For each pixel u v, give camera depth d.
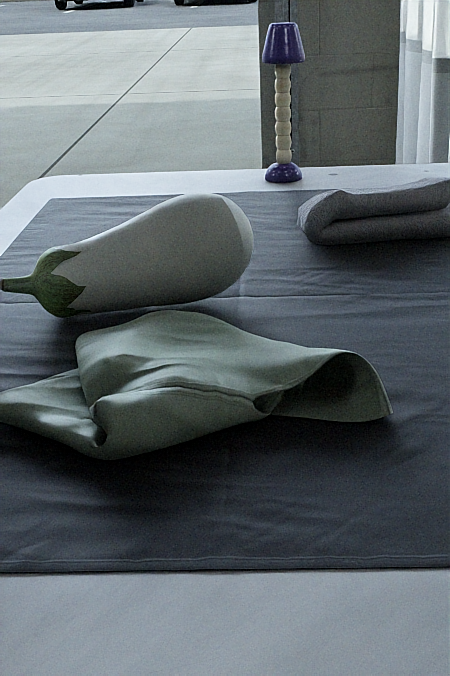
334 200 0.797
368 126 3.715
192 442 0.492
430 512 0.422
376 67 3.631
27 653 0.348
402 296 0.686
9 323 0.667
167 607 0.369
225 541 0.406
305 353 0.530
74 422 0.491
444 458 0.466
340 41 3.600
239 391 0.500
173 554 0.400
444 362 0.574
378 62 3.624
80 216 0.941
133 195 1.019
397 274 0.733
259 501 0.437
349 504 0.431
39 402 0.515
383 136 3.728
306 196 0.980
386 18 3.563
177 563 0.394
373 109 3.690
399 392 0.538
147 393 0.480
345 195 0.798
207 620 0.361
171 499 0.441
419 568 0.386
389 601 0.367
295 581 0.381
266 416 0.508
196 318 0.591
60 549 0.407
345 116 3.704
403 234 0.811
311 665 0.336
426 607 0.363
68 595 0.379
